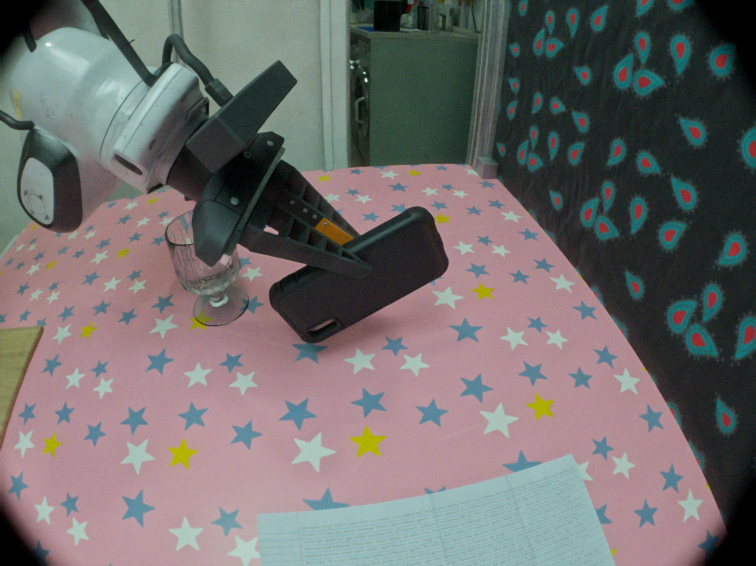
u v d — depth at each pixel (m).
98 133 0.200
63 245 0.583
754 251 0.220
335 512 0.285
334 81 0.794
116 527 0.242
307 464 0.319
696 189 0.287
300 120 0.855
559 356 0.414
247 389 0.379
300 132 0.875
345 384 0.389
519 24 0.546
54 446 0.289
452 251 0.565
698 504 0.242
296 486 0.302
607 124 0.410
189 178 0.245
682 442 0.305
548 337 0.437
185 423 0.341
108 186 0.282
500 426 0.349
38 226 0.648
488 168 0.744
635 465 0.297
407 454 0.329
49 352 0.388
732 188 0.237
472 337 0.439
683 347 0.325
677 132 0.295
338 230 0.320
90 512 0.246
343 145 0.904
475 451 0.330
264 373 0.396
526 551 0.249
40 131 0.192
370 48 1.686
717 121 0.235
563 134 0.514
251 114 0.206
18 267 0.531
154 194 0.718
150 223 0.628
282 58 0.747
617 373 0.390
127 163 0.201
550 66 0.499
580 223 0.513
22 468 0.256
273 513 0.280
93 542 0.223
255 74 0.758
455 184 0.735
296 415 0.359
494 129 0.729
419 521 0.279
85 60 0.178
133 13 0.576
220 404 0.363
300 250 0.281
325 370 0.402
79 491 0.259
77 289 0.488
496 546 0.256
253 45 0.711
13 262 0.544
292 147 0.896
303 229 0.294
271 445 0.332
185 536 0.252
